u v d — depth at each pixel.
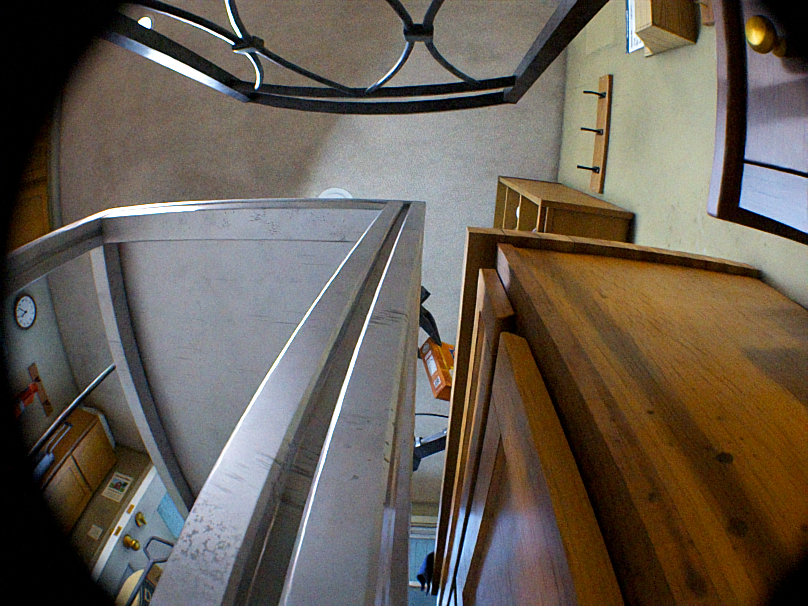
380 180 1.680
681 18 0.565
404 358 0.139
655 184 0.865
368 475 0.079
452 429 0.596
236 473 0.072
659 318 0.309
